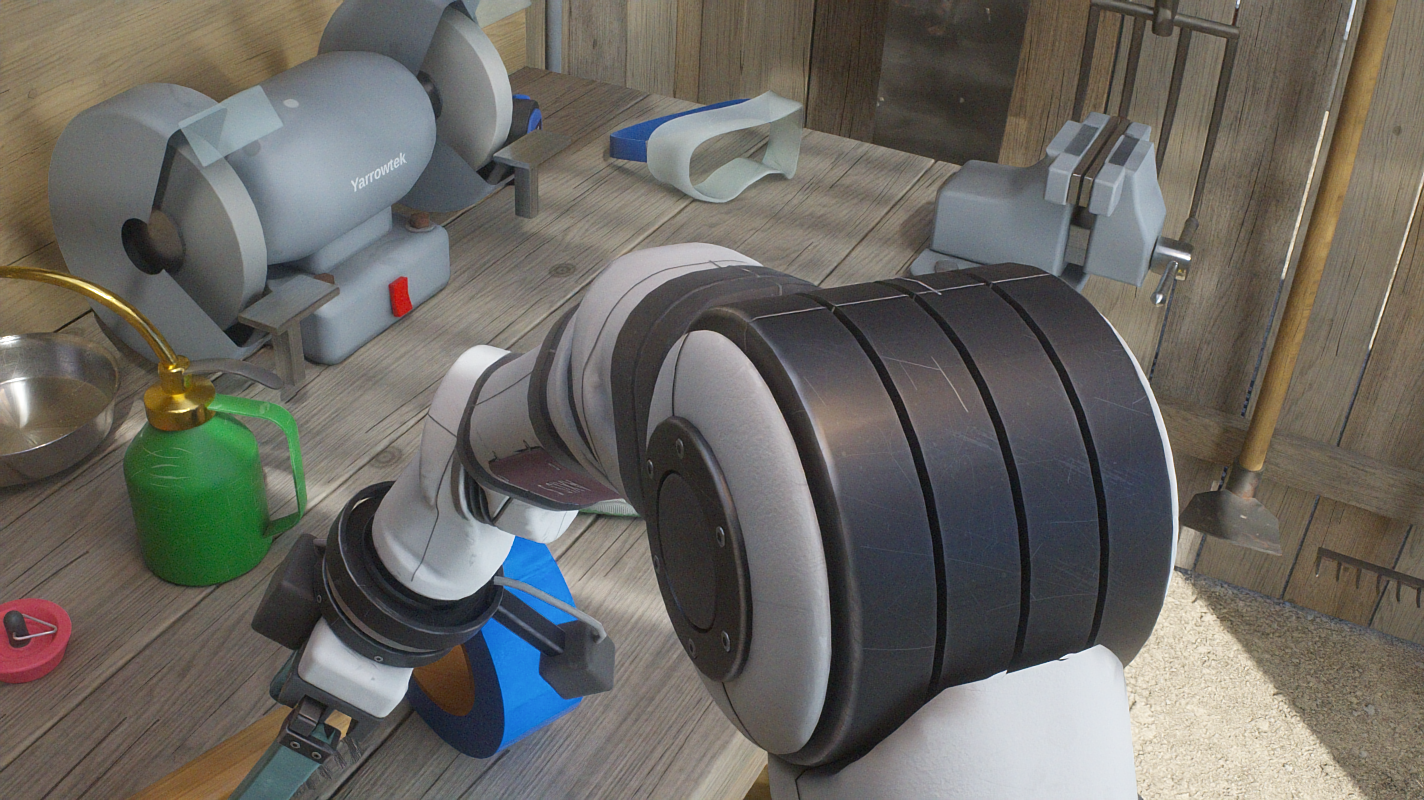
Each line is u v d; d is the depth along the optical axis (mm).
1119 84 1854
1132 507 195
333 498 860
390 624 506
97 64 967
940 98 1825
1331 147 1649
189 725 697
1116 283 2003
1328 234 1706
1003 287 210
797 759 209
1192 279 1943
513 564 632
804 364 190
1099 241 1065
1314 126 1752
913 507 184
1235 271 1906
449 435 463
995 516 188
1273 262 1872
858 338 197
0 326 960
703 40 2041
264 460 889
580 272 1112
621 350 272
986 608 189
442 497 474
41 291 987
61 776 661
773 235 1180
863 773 196
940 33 1788
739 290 258
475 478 440
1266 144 1796
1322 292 1857
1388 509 1926
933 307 204
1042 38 1873
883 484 183
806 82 2077
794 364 190
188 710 706
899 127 1863
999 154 1808
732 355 197
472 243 1147
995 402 192
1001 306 205
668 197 1233
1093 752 197
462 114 1070
